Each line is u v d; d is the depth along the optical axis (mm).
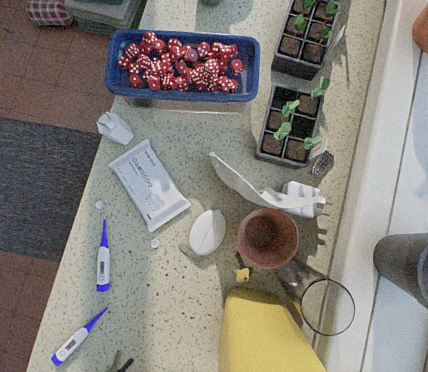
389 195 292
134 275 402
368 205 291
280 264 322
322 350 285
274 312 315
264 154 375
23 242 1157
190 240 394
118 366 387
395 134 301
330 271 399
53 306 398
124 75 378
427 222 288
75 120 1229
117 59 375
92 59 1265
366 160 301
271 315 304
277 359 212
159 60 360
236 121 429
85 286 401
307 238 405
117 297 399
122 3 1111
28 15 1209
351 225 294
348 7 451
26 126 1223
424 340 273
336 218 408
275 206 283
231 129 428
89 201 417
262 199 281
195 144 426
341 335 275
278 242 373
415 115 303
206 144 425
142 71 376
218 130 428
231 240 406
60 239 1156
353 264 284
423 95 306
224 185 417
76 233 411
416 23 306
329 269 404
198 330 391
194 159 423
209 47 362
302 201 322
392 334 275
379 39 444
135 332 392
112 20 1140
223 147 424
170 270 402
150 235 409
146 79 359
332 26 399
